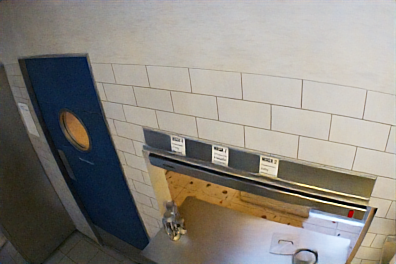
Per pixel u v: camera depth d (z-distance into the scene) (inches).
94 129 63.57
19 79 70.75
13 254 99.17
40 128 77.98
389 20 22.64
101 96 53.01
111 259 100.73
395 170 30.51
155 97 45.66
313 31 28.25
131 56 43.64
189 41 36.99
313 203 39.97
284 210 111.67
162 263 56.90
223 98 39.11
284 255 54.75
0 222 78.23
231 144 42.72
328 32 27.41
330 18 26.46
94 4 41.72
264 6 29.56
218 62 36.52
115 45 44.14
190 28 35.85
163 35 38.53
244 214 66.45
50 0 46.69
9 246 103.27
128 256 101.68
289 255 54.51
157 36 39.12
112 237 97.65
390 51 24.39
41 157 90.75
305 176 38.37
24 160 87.87
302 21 28.30
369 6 23.25
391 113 27.67
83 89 57.82
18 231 85.88
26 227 89.65
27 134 88.02
